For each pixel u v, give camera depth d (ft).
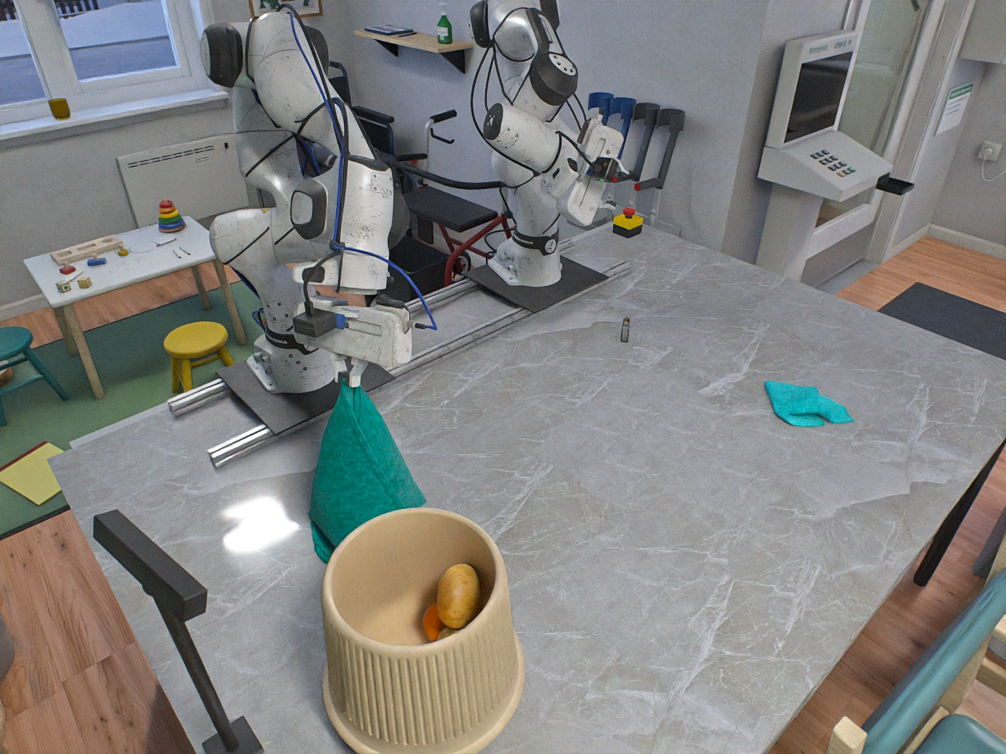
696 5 7.252
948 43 10.157
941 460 4.414
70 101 10.483
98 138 10.620
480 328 5.617
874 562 3.744
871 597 3.557
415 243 9.510
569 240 7.038
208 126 11.630
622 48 8.173
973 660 3.910
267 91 3.421
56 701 5.639
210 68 3.727
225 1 10.939
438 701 2.594
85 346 8.655
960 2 9.844
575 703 3.107
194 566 3.756
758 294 6.259
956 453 4.468
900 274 11.925
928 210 12.841
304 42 3.507
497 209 11.182
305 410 4.699
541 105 4.276
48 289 8.374
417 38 10.487
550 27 4.461
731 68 7.227
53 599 6.477
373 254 2.963
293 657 3.303
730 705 3.090
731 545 3.856
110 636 6.151
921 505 4.090
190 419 4.816
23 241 10.559
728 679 3.194
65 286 8.279
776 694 3.129
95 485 4.276
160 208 9.659
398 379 5.154
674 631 3.409
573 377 5.205
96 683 5.775
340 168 2.995
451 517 2.978
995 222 12.329
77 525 7.252
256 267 4.344
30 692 5.701
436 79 11.106
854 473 4.324
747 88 7.177
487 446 4.564
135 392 9.165
